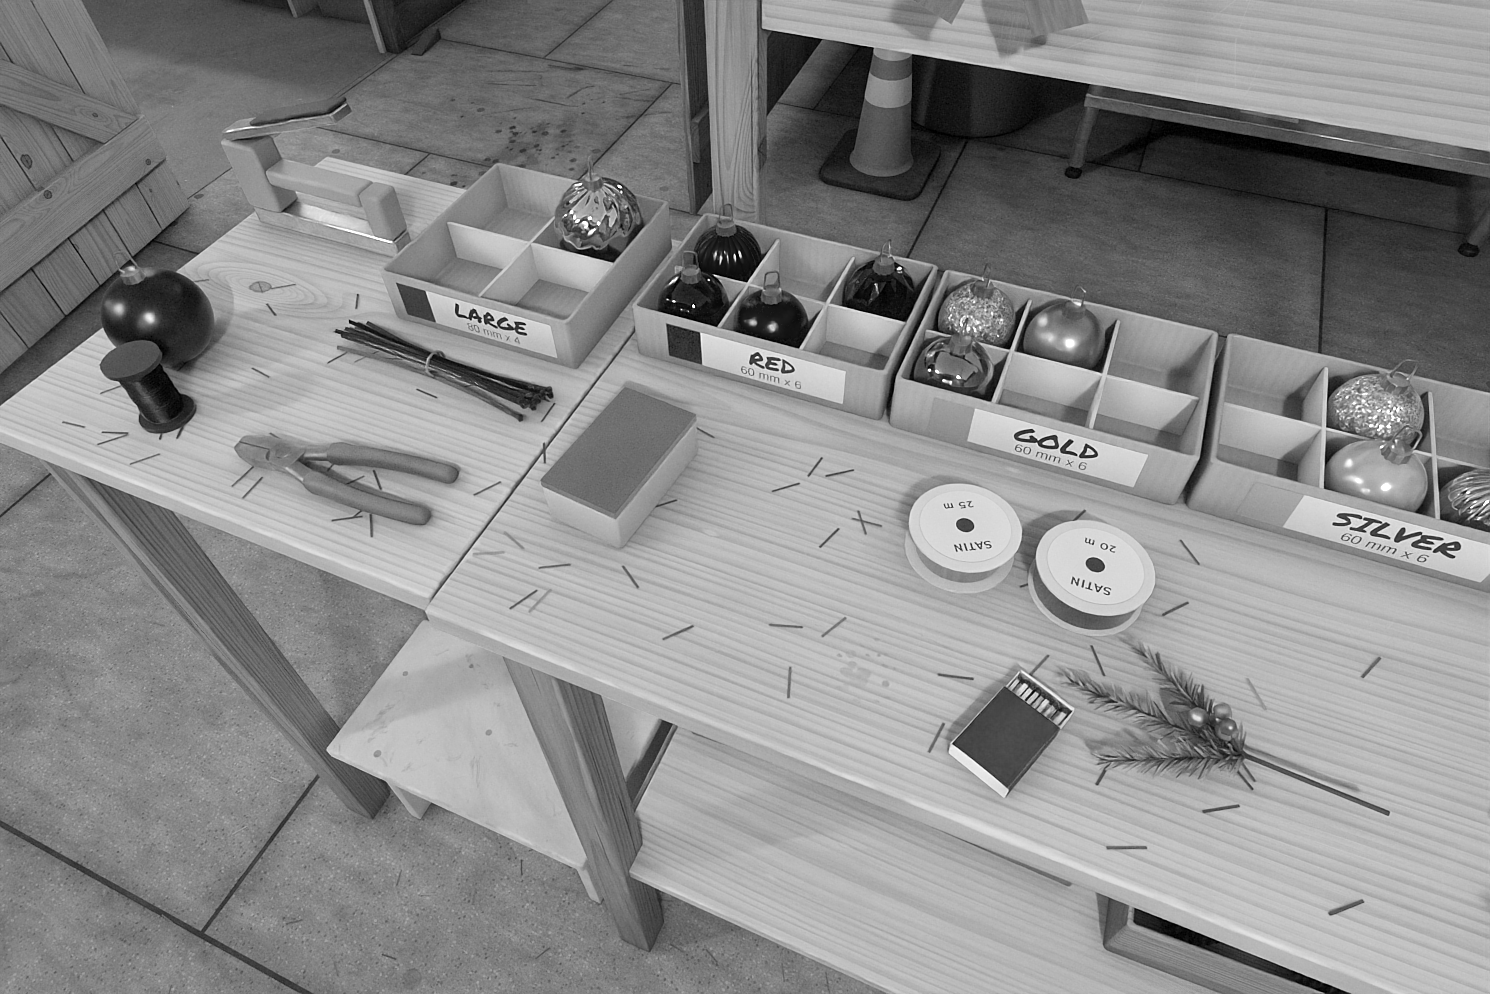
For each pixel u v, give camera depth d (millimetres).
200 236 2331
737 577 630
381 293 840
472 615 616
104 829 1362
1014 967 944
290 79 2859
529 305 817
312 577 1646
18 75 1888
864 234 2271
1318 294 2086
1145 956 924
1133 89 640
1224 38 597
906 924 973
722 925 1258
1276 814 519
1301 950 474
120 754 1438
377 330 793
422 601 635
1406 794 524
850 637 598
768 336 719
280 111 809
